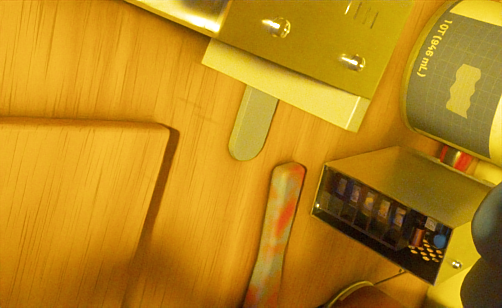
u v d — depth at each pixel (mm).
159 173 306
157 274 352
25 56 246
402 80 461
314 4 201
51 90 259
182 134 323
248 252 408
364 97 245
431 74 446
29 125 247
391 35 241
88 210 282
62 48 256
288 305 474
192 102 319
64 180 266
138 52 283
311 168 422
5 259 261
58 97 263
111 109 285
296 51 204
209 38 310
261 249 409
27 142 247
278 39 196
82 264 292
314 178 430
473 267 102
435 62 444
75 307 300
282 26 189
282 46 198
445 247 414
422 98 456
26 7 238
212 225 370
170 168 326
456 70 435
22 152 247
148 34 283
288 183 387
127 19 272
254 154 365
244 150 357
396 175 434
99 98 278
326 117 260
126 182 292
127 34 275
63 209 272
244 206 385
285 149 392
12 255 263
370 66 239
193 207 352
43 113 261
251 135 356
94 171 276
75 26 256
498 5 453
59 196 268
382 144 479
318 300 506
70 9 251
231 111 343
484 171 636
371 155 461
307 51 208
